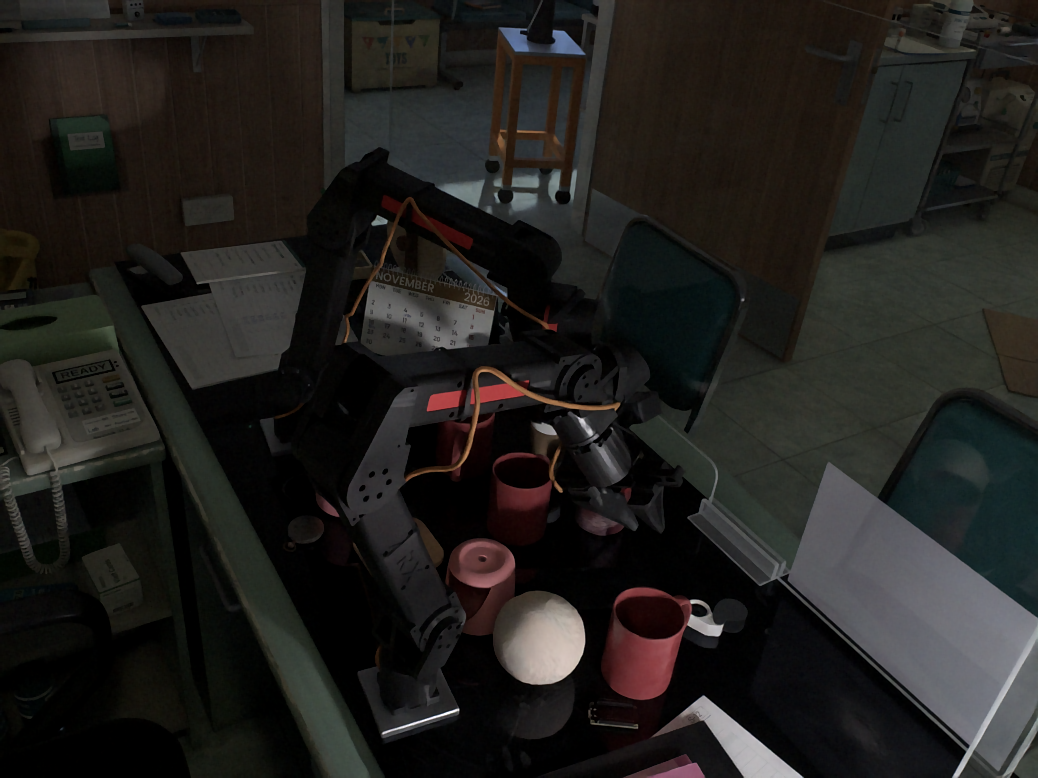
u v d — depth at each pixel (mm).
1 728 1572
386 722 991
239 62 2860
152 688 1802
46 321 1562
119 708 1758
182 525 1584
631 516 1089
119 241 2950
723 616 1150
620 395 985
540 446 1365
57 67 2614
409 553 873
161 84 2777
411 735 992
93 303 1558
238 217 3114
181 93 2819
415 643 952
